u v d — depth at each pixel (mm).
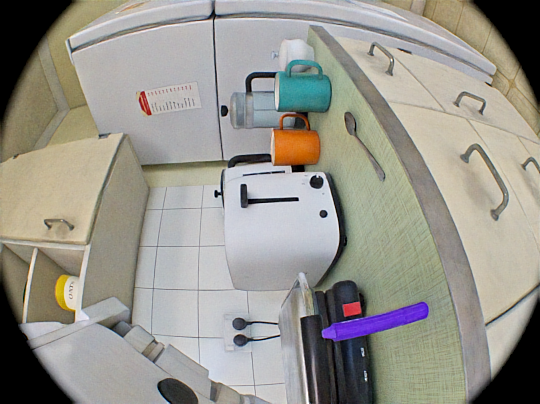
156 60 607
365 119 308
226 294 738
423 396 155
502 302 163
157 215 880
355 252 361
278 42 617
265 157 801
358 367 254
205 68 662
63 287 458
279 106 429
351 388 240
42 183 558
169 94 713
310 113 579
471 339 129
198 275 766
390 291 256
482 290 174
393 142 250
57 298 445
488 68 615
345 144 385
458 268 167
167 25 527
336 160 430
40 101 999
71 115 1278
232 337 628
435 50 623
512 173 289
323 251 391
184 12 502
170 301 706
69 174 585
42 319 416
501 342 137
